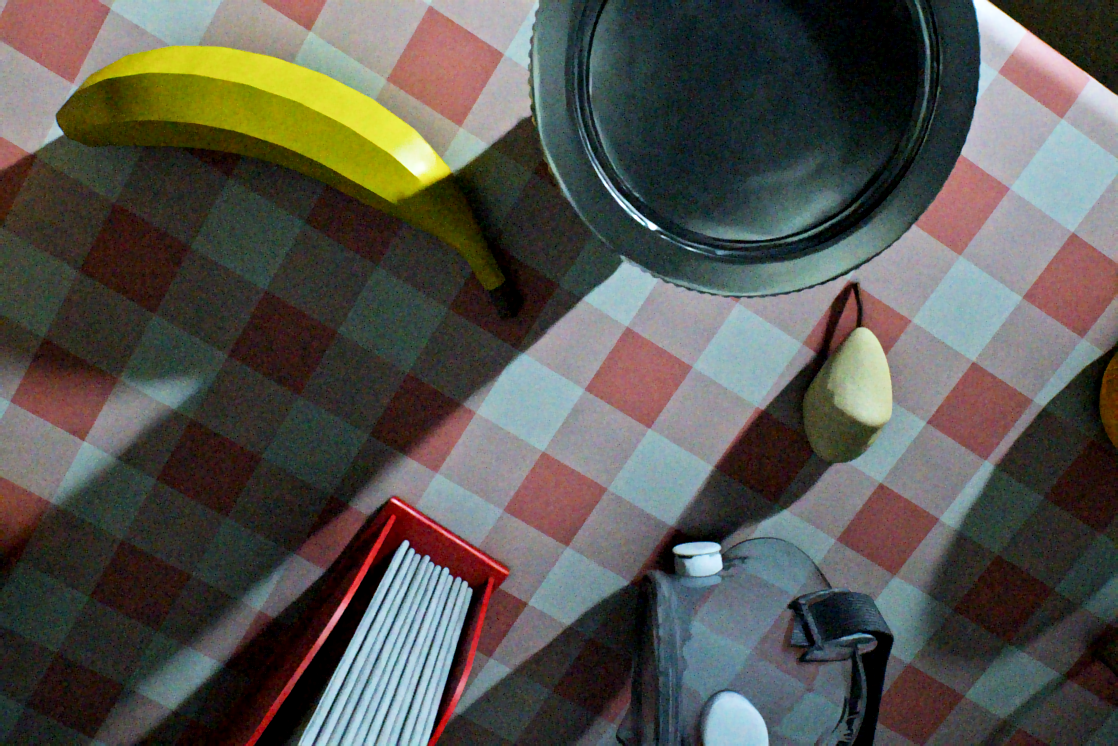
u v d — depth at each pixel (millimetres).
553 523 250
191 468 243
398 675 197
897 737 270
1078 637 263
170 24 215
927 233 233
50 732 261
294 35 217
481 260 218
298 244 229
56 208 225
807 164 95
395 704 188
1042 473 250
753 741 173
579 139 92
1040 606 260
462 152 225
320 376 238
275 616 254
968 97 92
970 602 259
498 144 224
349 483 245
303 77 194
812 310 237
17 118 220
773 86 93
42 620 252
